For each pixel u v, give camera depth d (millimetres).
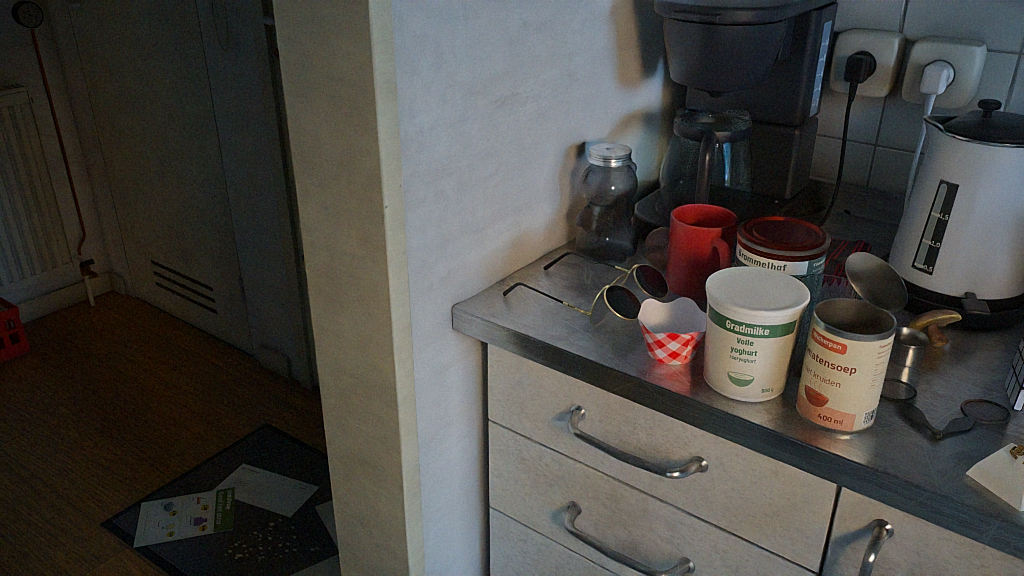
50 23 2645
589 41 1127
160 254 2764
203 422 2346
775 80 1198
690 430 941
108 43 2486
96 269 2988
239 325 2623
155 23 2305
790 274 943
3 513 2031
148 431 2310
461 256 1035
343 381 1051
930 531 810
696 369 925
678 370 923
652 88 1301
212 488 2094
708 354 880
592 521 1094
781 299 837
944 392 889
